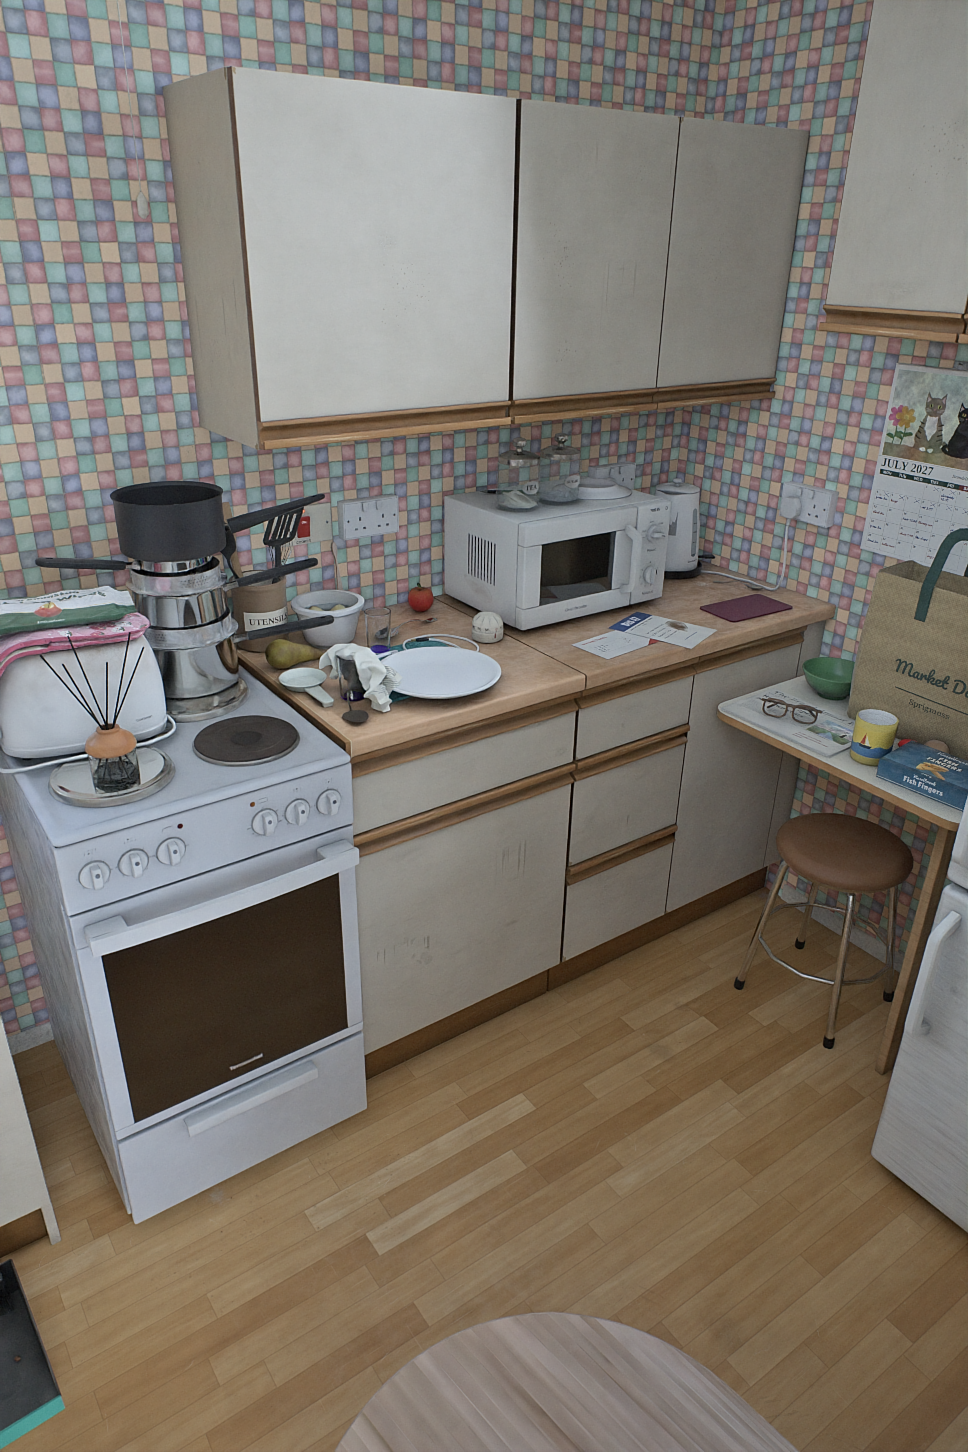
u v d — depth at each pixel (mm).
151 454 1953
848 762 2035
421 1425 1197
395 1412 1210
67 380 1816
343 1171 2006
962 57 1627
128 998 1639
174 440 1968
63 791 1566
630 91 2261
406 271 1786
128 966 1616
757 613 2386
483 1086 2214
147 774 1614
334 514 2235
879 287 1842
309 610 2091
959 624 1951
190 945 1671
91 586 1983
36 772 1649
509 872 2167
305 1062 1935
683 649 2190
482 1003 2359
